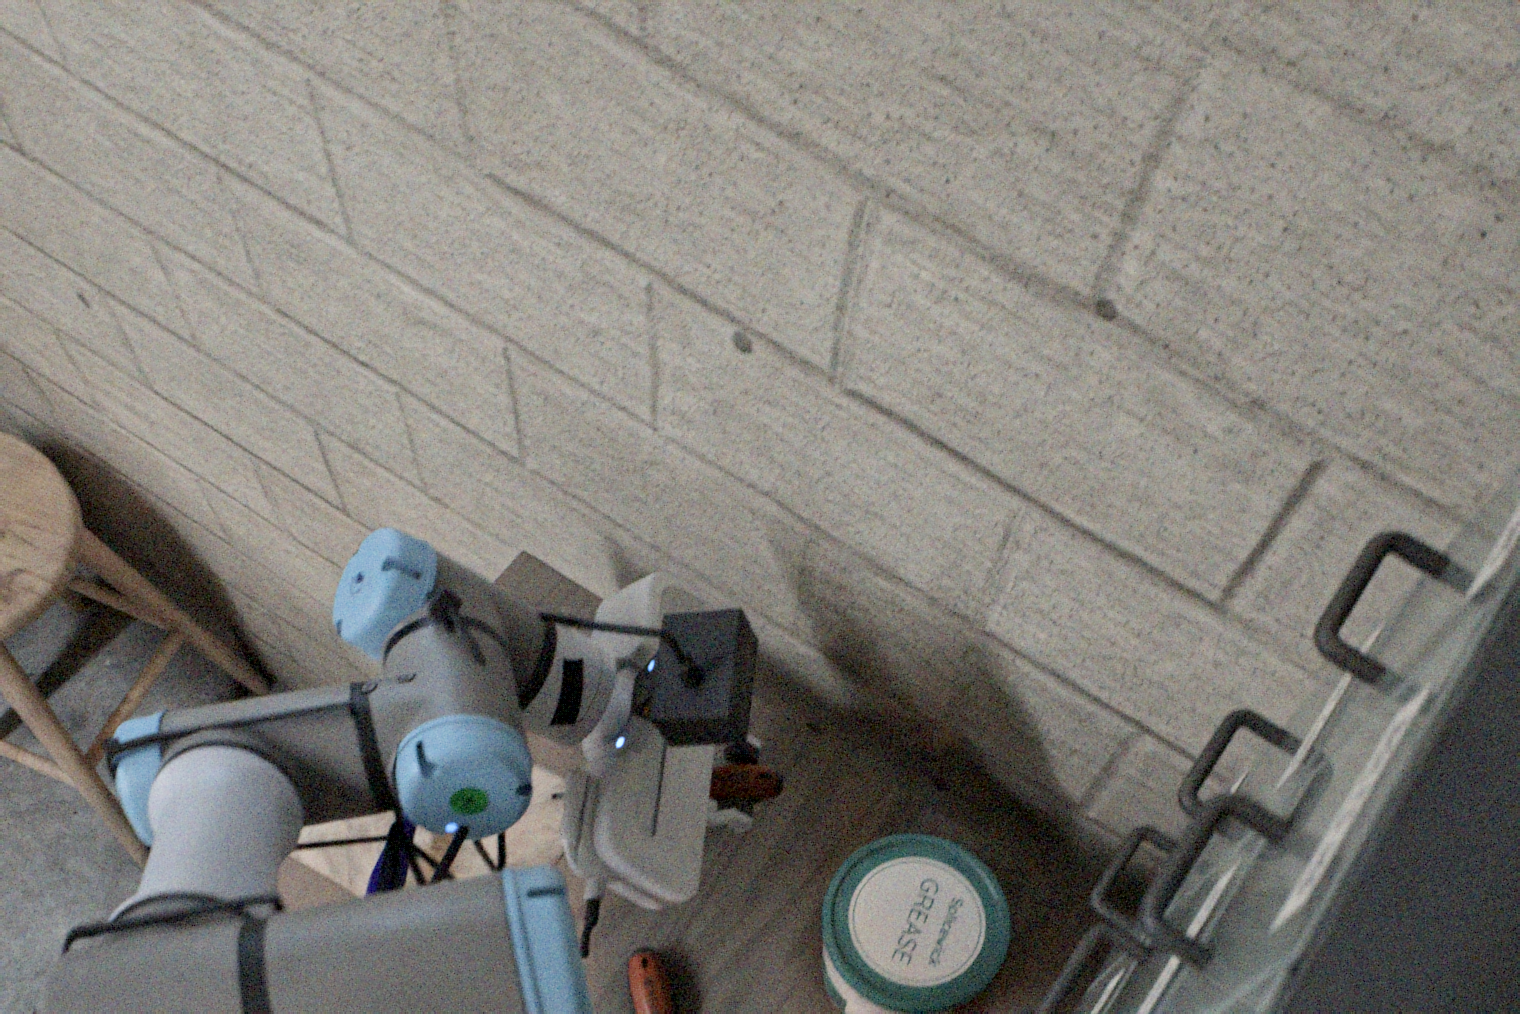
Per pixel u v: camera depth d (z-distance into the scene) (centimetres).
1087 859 97.0
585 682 68.4
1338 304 50.9
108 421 139.5
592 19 60.2
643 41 59.6
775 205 63.0
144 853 174.4
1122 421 61.7
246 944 41.0
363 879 84.1
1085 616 74.7
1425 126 44.1
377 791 58.7
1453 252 46.9
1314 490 58.7
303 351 102.0
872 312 65.0
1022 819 97.6
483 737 57.0
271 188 86.2
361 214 82.9
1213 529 63.9
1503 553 32.2
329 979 40.4
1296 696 70.1
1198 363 56.7
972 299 60.9
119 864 176.8
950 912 77.0
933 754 97.3
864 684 94.7
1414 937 26.3
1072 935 87.0
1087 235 54.7
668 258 70.2
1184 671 73.7
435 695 58.1
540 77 64.9
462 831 59.3
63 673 184.4
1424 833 27.0
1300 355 53.6
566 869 85.6
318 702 57.7
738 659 67.0
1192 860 35.8
